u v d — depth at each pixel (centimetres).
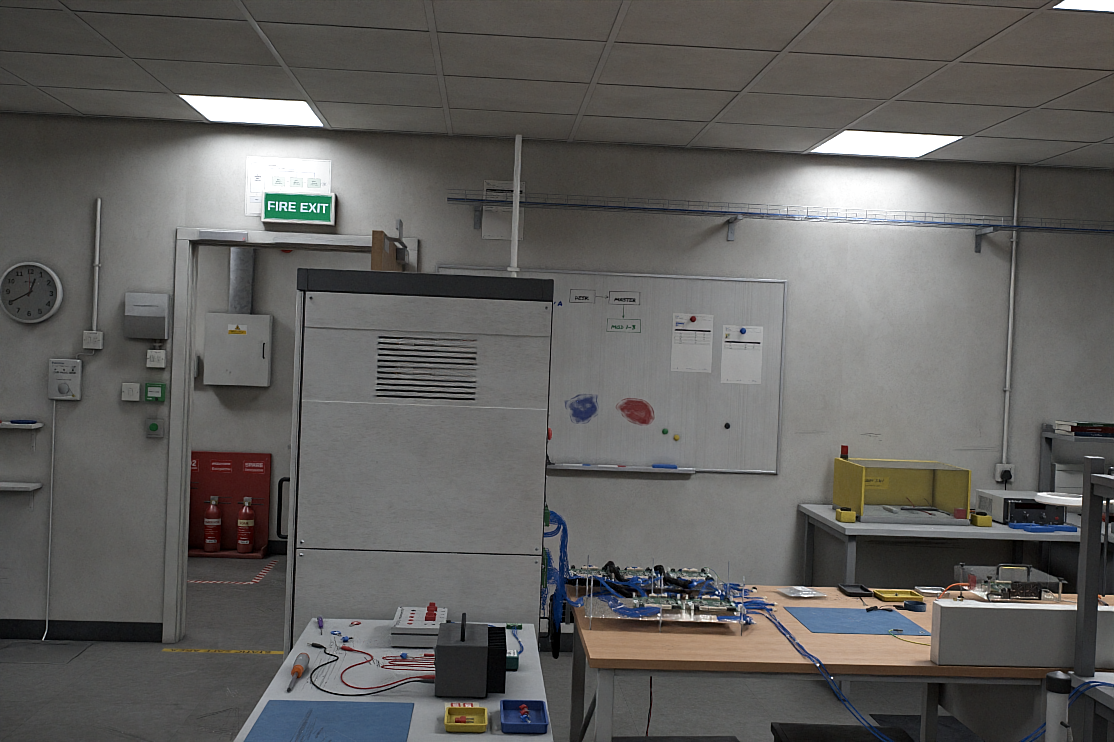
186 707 458.5
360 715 221.7
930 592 356.6
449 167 557.2
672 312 563.8
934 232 572.9
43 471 547.7
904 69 395.3
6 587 547.6
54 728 428.4
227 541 783.6
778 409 568.0
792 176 567.8
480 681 235.2
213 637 565.8
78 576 549.6
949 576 576.6
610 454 563.2
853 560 500.8
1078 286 578.0
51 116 544.9
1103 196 578.0
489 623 299.8
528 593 305.1
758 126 504.2
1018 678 284.8
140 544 551.2
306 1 344.0
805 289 569.3
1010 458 577.5
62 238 546.3
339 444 301.2
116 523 550.3
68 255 546.6
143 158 547.9
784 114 476.6
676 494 567.1
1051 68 385.2
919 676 283.2
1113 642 278.7
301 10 353.7
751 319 566.3
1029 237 576.0
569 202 561.1
